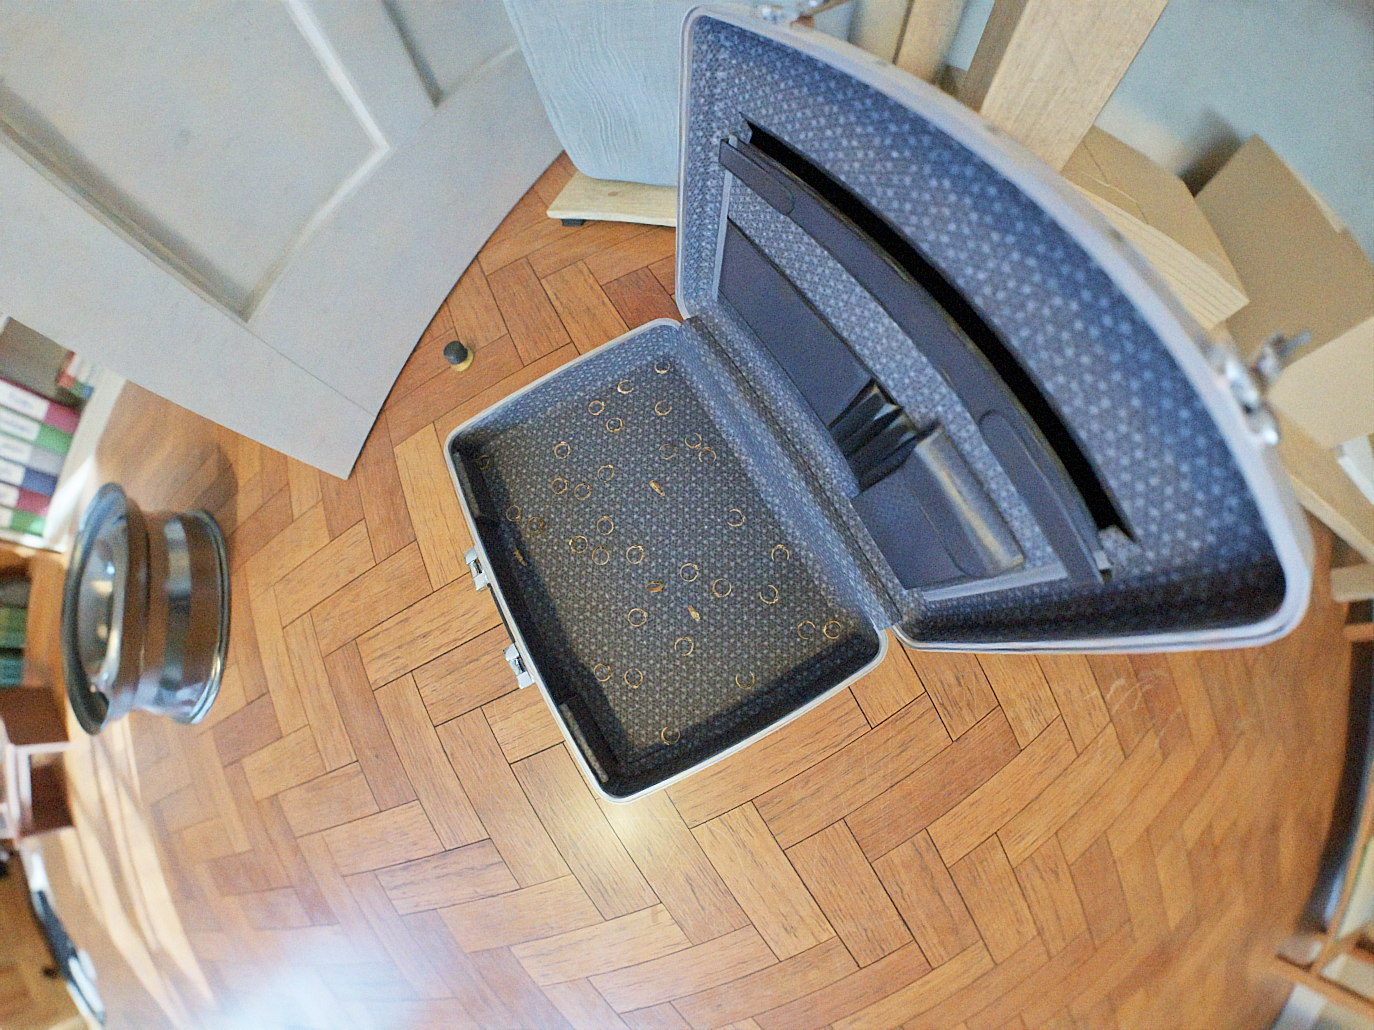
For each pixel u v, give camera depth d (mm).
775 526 443
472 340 544
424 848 369
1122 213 235
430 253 496
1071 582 172
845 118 164
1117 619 145
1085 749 346
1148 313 80
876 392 258
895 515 285
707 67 200
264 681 431
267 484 515
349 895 345
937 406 221
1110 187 242
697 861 359
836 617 415
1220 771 289
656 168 490
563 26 273
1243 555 84
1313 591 321
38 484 454
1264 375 57
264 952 296
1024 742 361
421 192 427
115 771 378
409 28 266
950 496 223
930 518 248
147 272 165
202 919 299
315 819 376
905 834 349
